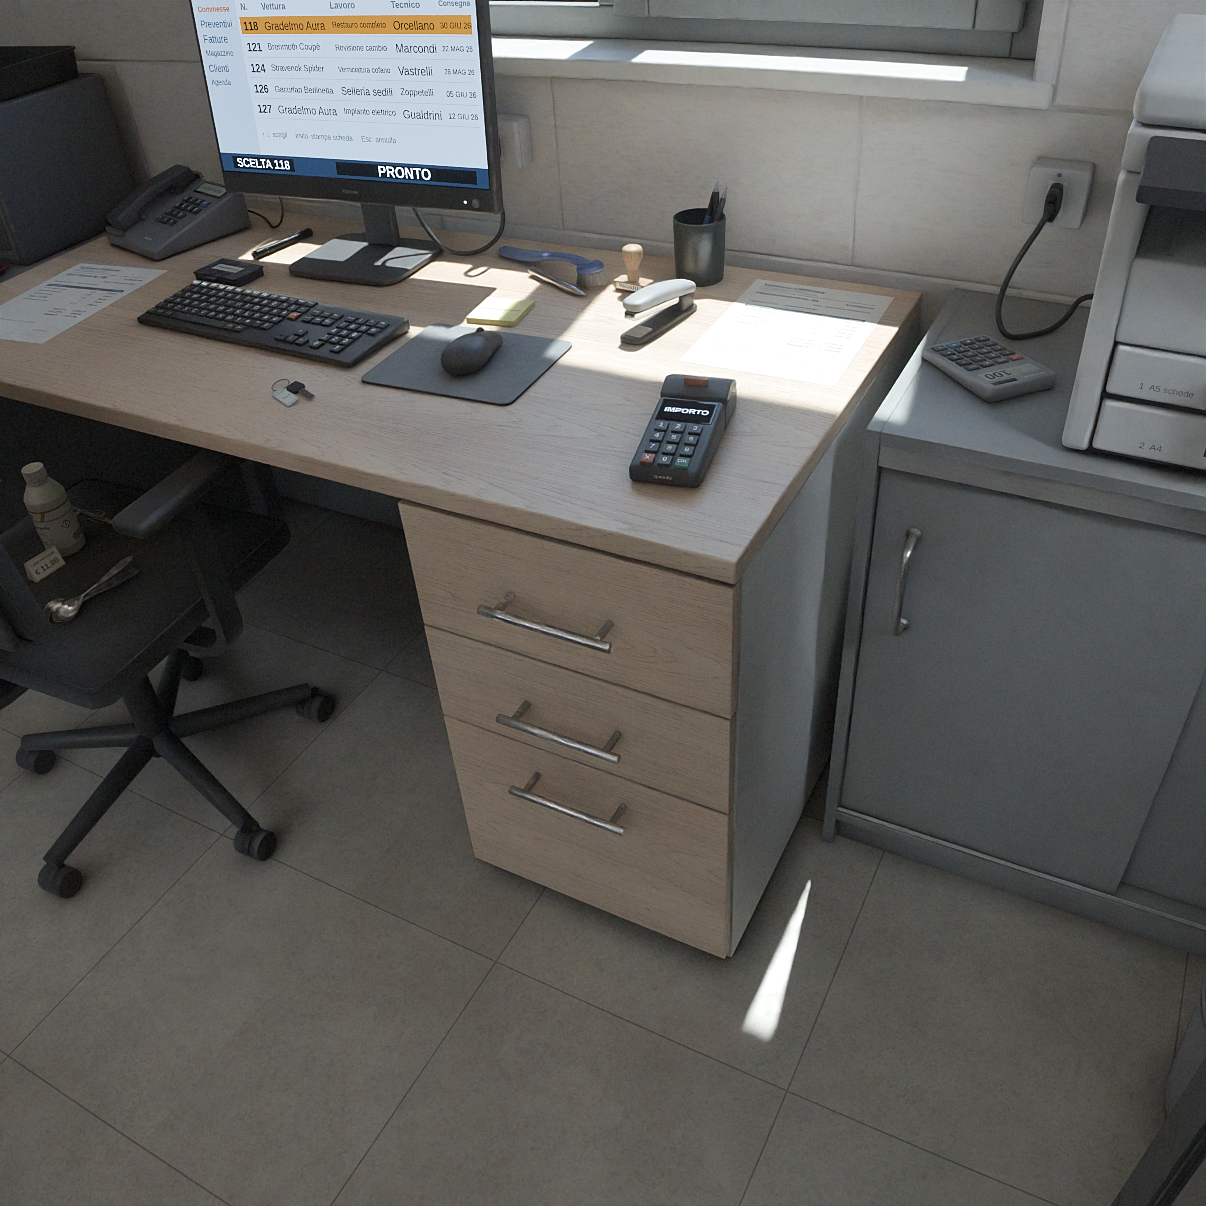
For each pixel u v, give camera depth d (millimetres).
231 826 1768
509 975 1516
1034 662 1299
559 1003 1477
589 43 1650
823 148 1491
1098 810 1385
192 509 1380
